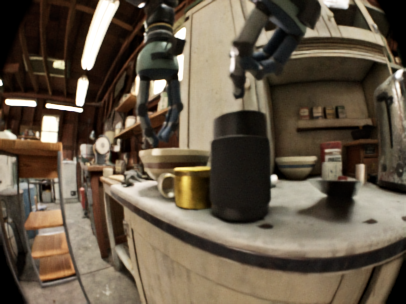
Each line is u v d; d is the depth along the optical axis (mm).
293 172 409
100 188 1161
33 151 274
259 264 104
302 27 93
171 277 252
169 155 312
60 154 381
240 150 142
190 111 595
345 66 297
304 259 79
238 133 146
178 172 205
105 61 2585
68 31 818
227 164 148
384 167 85
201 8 576
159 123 1162
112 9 695
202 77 559
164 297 276
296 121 580
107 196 975
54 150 349
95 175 1082
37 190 1437
